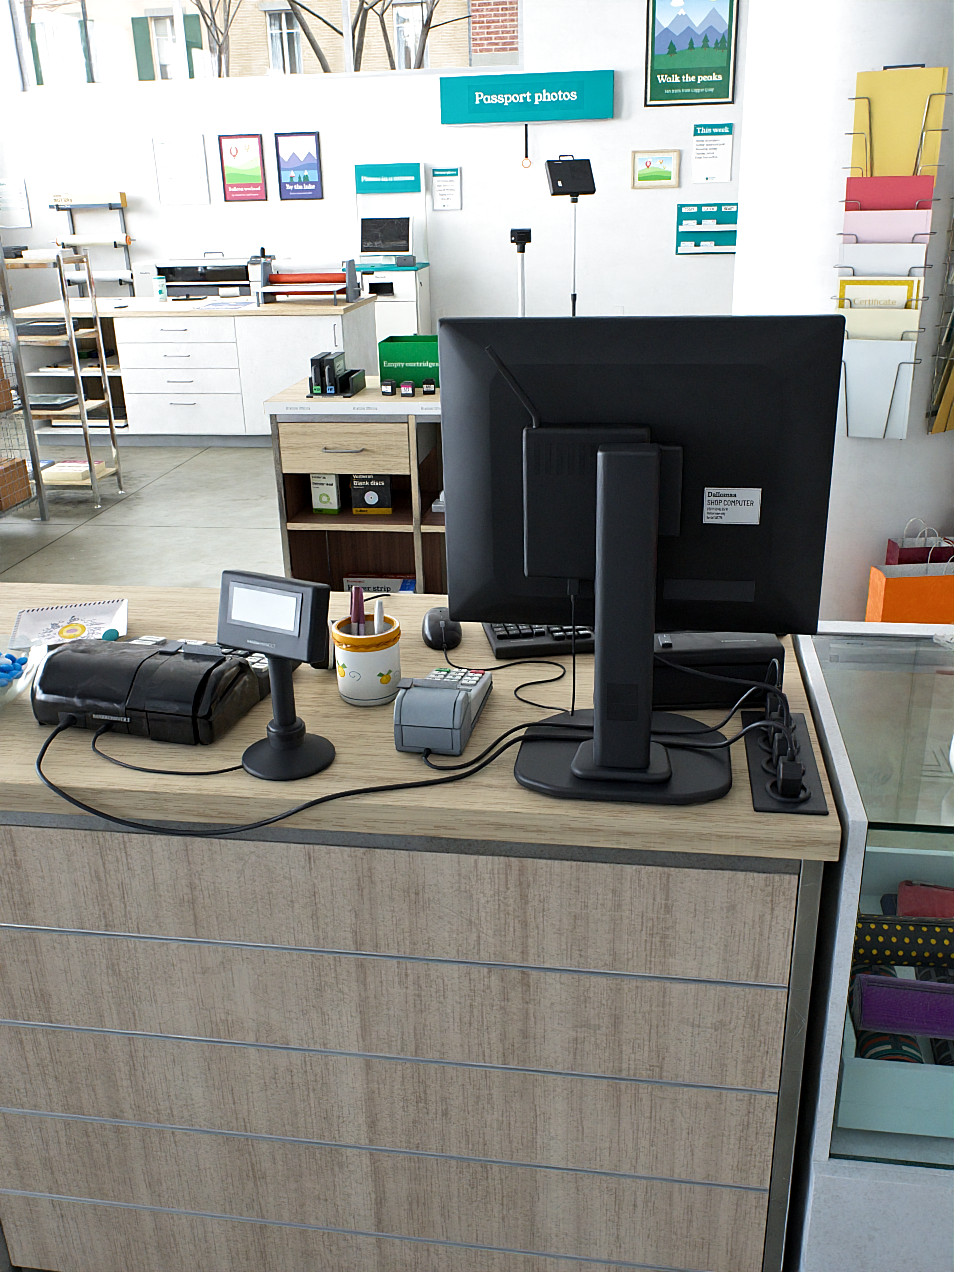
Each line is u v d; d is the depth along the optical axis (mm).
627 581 1202
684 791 1260
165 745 1435
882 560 4187
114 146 9436
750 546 1251
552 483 1228
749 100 3992
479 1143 1473
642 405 1214
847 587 4230
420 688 1402
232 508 6055
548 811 1261
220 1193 1582
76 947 1455
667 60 8564
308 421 3683
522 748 1365
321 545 4254
